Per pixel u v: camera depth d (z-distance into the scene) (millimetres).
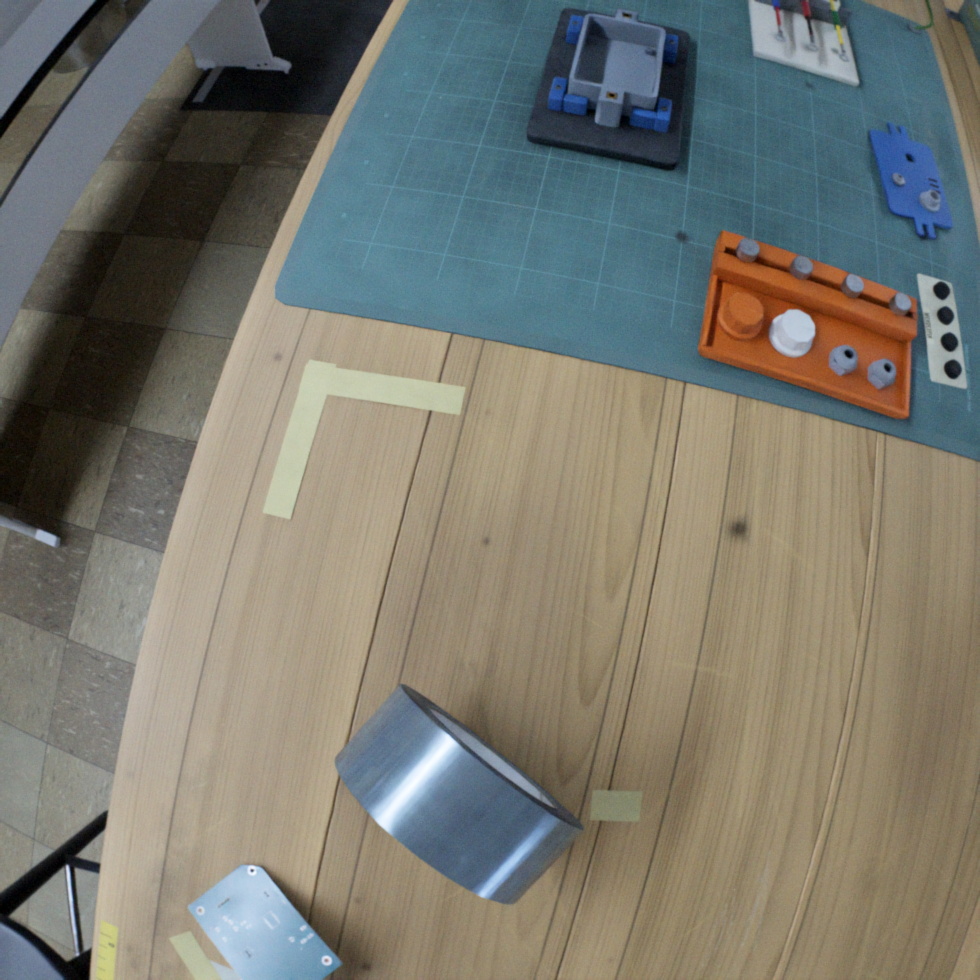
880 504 422
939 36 555
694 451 432
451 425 437
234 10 1429
